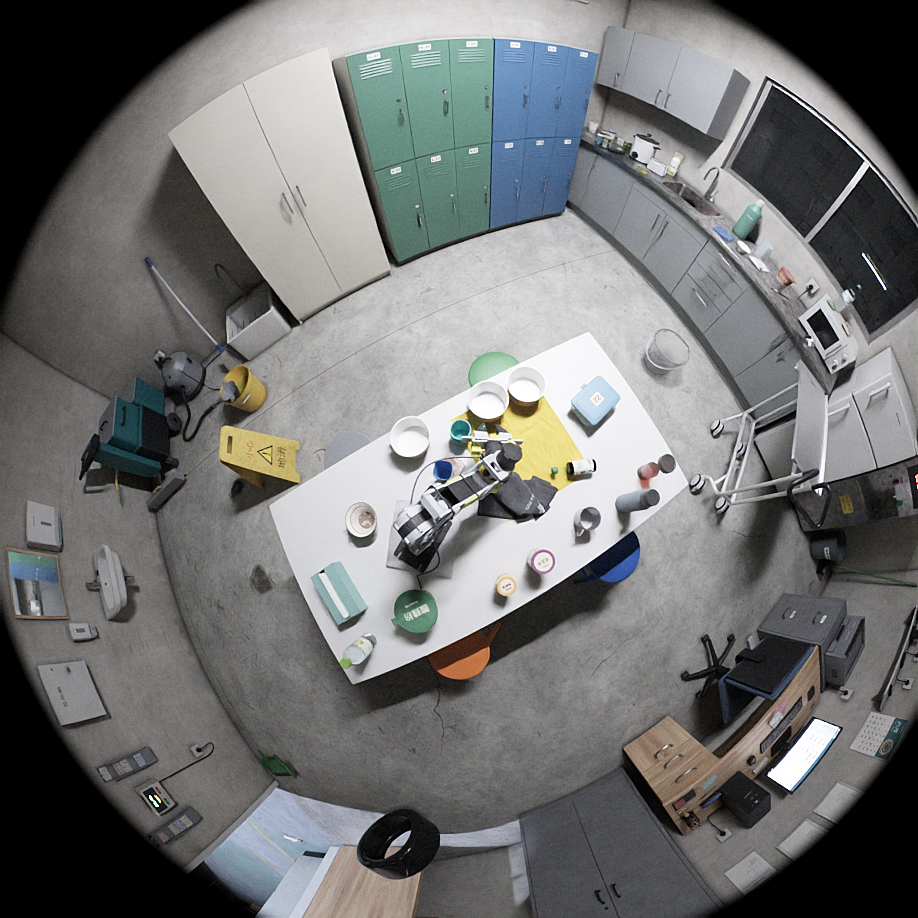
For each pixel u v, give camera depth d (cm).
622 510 101.3
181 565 162.8
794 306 119.1
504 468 84.3
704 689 139.0
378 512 105.0
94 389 111.2
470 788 129.9
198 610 154.8
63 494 63.3
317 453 186.2
